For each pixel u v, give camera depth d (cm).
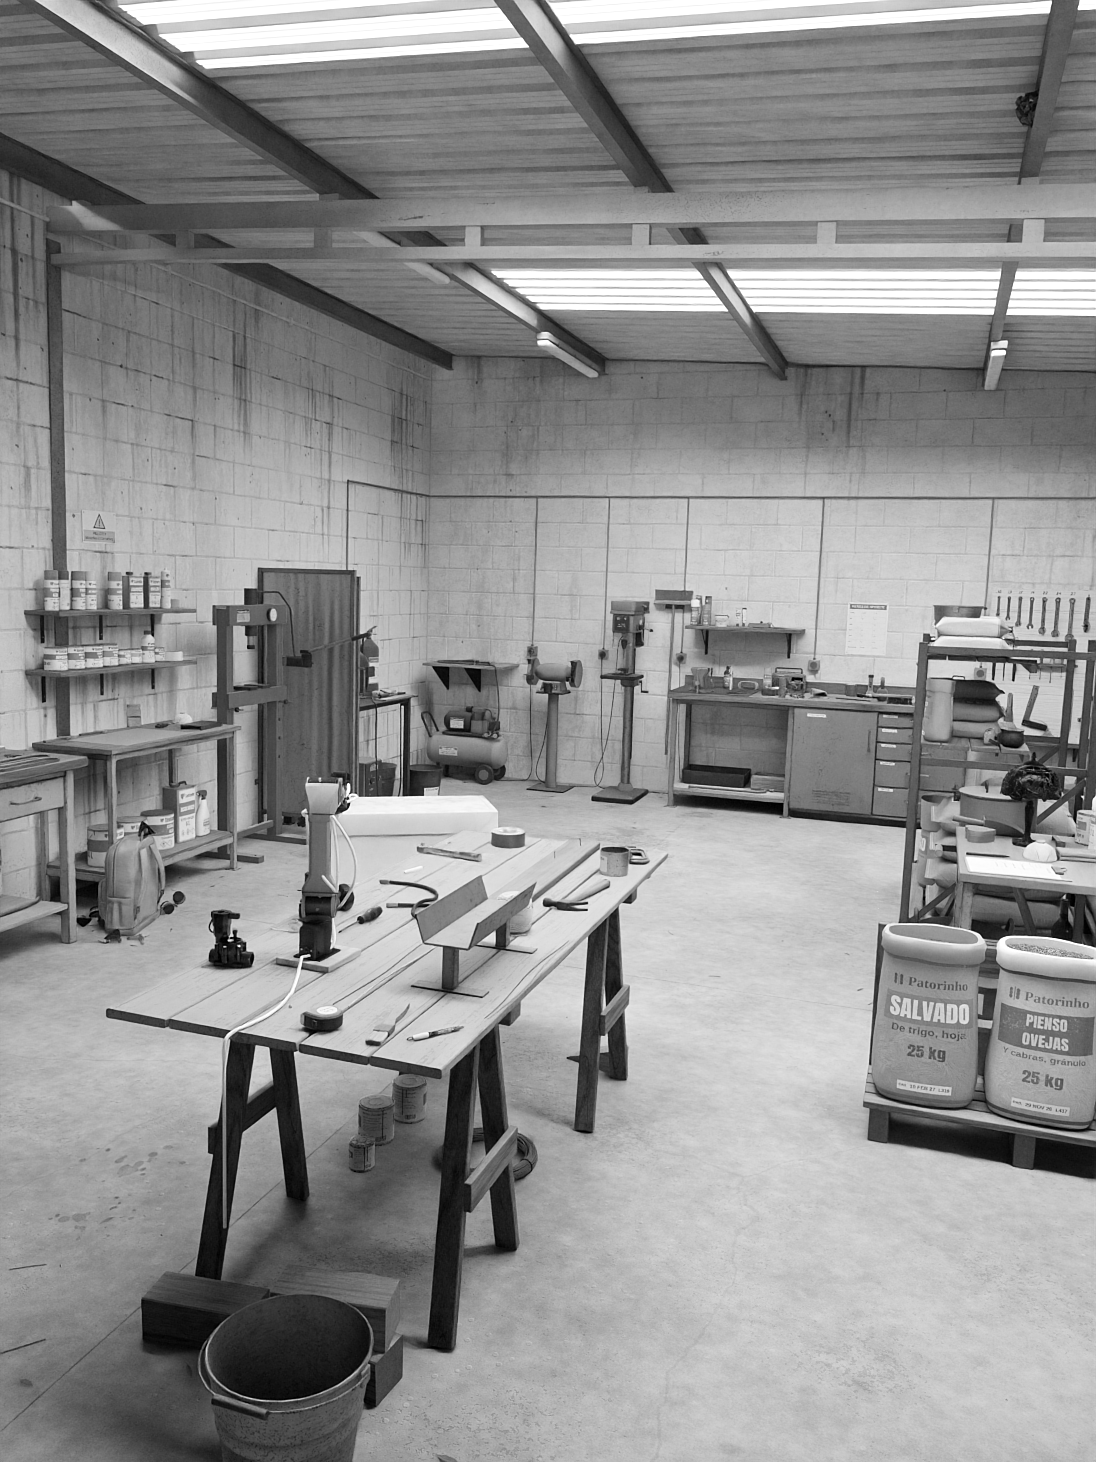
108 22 376.5
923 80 375.3
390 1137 349.4
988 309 668.6
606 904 340.6
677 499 925.7
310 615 747.1
